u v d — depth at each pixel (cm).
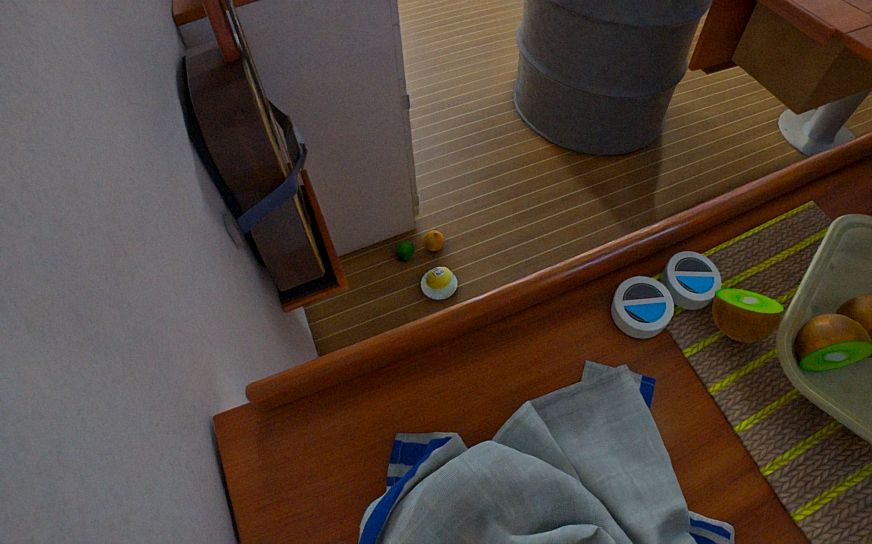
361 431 36.7
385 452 35.7
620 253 40.6
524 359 39.3
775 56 129.5
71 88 32.1
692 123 188.9
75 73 33.5
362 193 142.4
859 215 40.5
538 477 31.0
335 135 122.1
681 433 35.1
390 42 107.4
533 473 31.1
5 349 17.8
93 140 33.6
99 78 38.3
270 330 81.9
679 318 40.1
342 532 32.7
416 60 217.2
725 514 31.6
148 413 28.3
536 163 179.2
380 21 102.2
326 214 143.2
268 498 34.1
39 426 18.1
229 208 81.6
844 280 41.0
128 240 34.8
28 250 21.5
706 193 168.6
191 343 41.1
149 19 64.2
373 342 36.9
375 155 132.9
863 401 34.8
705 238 44.7
